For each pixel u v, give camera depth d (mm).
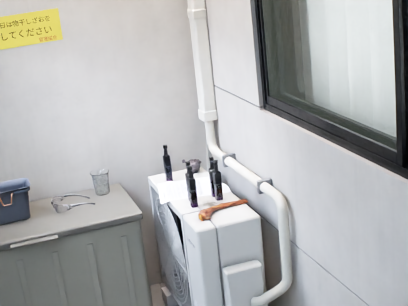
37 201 2956
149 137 3082
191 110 3112
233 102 2792
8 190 2806
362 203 1949
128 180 3103
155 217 3022
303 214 2354
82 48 2887
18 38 2792
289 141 2347
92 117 2977
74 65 2895
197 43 2901
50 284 2682
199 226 2459
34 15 2789
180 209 2629
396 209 1782
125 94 2997
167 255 2948
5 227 2713
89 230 2665
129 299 2807
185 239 2614
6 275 2616
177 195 2770
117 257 2742
